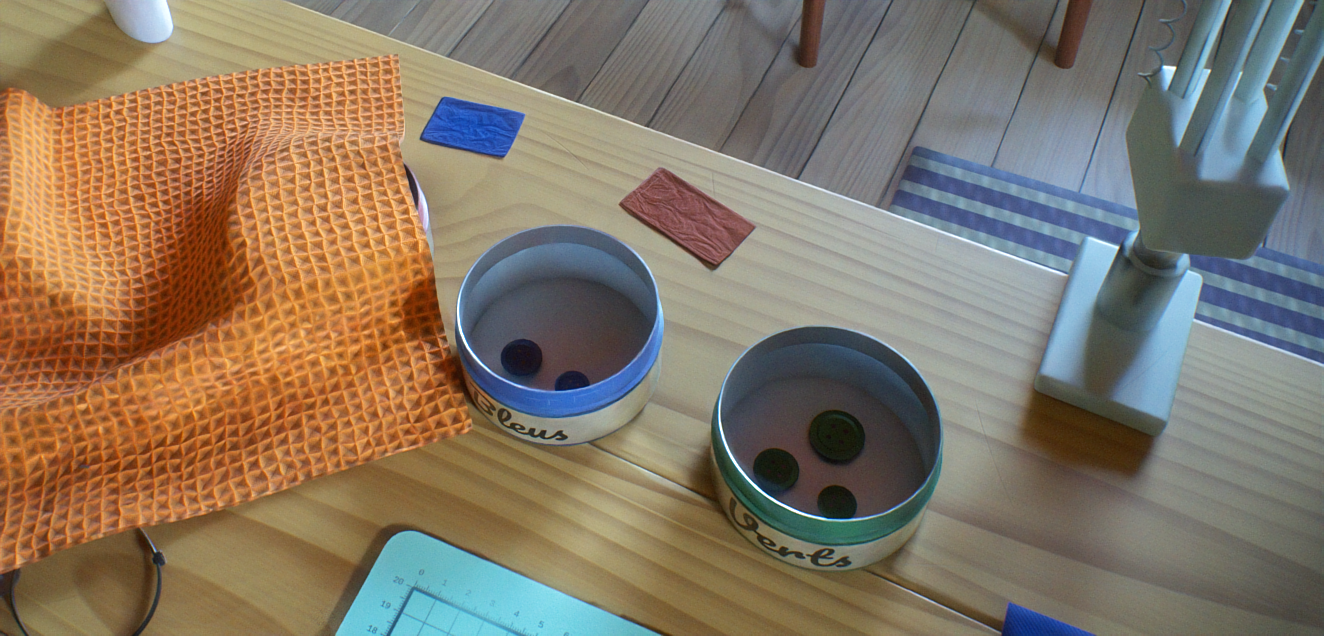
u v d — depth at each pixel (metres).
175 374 0.514
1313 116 1.608
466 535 0.488
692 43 1.761
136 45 0.689
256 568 0.484
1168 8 1.756
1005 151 1.597
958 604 0.460
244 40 0.687
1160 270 0.493
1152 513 0.478
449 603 0.467
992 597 0.460
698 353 0.537
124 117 0.649
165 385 0.515
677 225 0.584
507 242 0.534
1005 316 0.541
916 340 0.536
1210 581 0.460
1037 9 1.769
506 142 0.625
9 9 0.716
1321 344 1.378
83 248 0.588
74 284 0.563
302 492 0.504
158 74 0.673
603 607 0.466
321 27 0.690
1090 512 0.480
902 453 0.499
